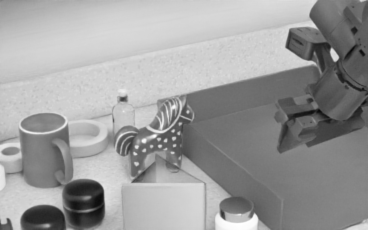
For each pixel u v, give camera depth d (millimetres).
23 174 1407
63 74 1549
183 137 1481
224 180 1386
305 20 1846
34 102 1538
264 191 1283
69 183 1283
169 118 1385
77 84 1571
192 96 1573
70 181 1412
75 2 1550
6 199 1357
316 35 1099
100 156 1489
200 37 1723
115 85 1614
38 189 1387
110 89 1612
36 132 1352
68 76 1554
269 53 1775
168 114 1384
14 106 1520
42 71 1570
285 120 1034
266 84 1652
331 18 1021
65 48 1576
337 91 1042
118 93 1483
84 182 1281
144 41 1659
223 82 1743
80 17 1567
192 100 1576
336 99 1048
